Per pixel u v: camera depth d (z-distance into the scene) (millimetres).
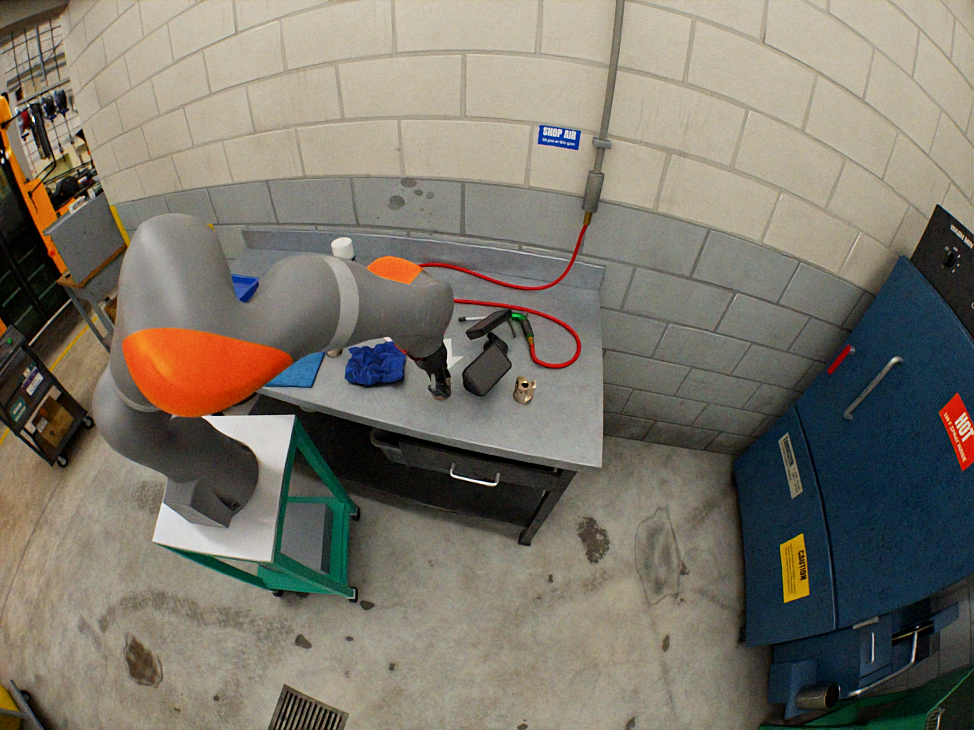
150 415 480
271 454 836
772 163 690
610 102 726
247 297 1155
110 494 1400
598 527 1468
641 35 593
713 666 926
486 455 972
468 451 980
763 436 1338
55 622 735
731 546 1313
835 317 913
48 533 1089
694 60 589
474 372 811
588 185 911
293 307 368
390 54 785
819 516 818
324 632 1133
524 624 1186
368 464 1468
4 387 1846
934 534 277
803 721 536
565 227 1078
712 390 1383
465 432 809
